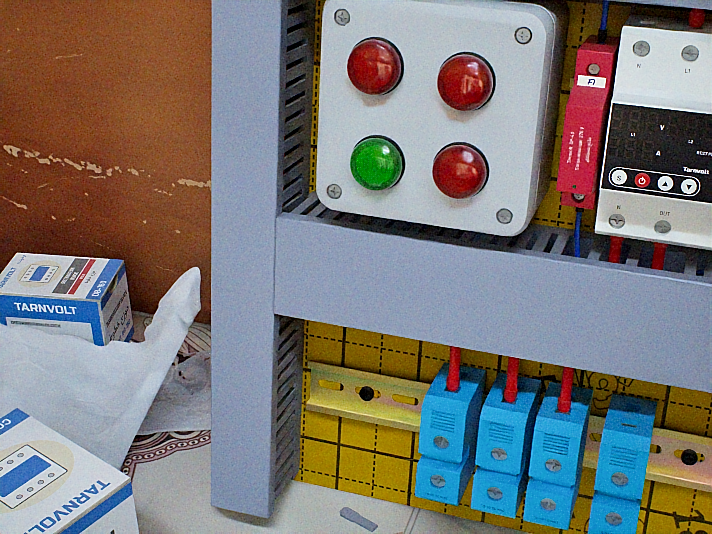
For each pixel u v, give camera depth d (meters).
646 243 0.629
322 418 0.742
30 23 0.845
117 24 0.821
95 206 0.916
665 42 0.545
